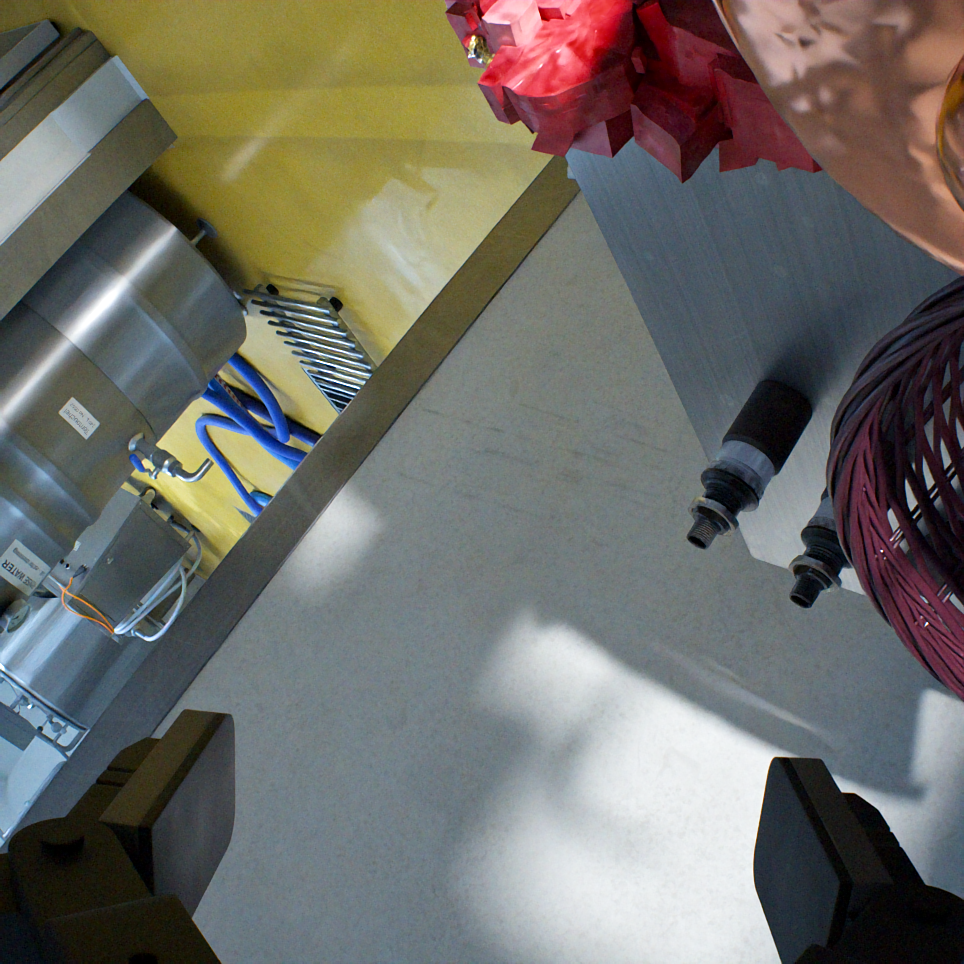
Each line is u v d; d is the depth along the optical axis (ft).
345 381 8.141
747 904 1.913
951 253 0.274
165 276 7.296
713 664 2.273
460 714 2.483
